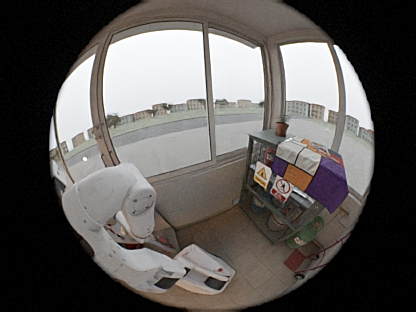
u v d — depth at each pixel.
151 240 0.367
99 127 0.359
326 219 0.356
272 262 0.447
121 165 0.159
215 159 0.927
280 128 0.757
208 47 0.491
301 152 0.473
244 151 1.134
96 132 0.357
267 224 1.015
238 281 0.320
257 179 0.893
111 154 0.475
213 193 1.066
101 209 0.063
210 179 0.954
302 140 0.666
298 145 0.574
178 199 0.871
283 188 0.609
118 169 0.127
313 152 0.449
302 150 0.495
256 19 0.267
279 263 0.387
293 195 0.578
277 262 0.415
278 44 0.521
